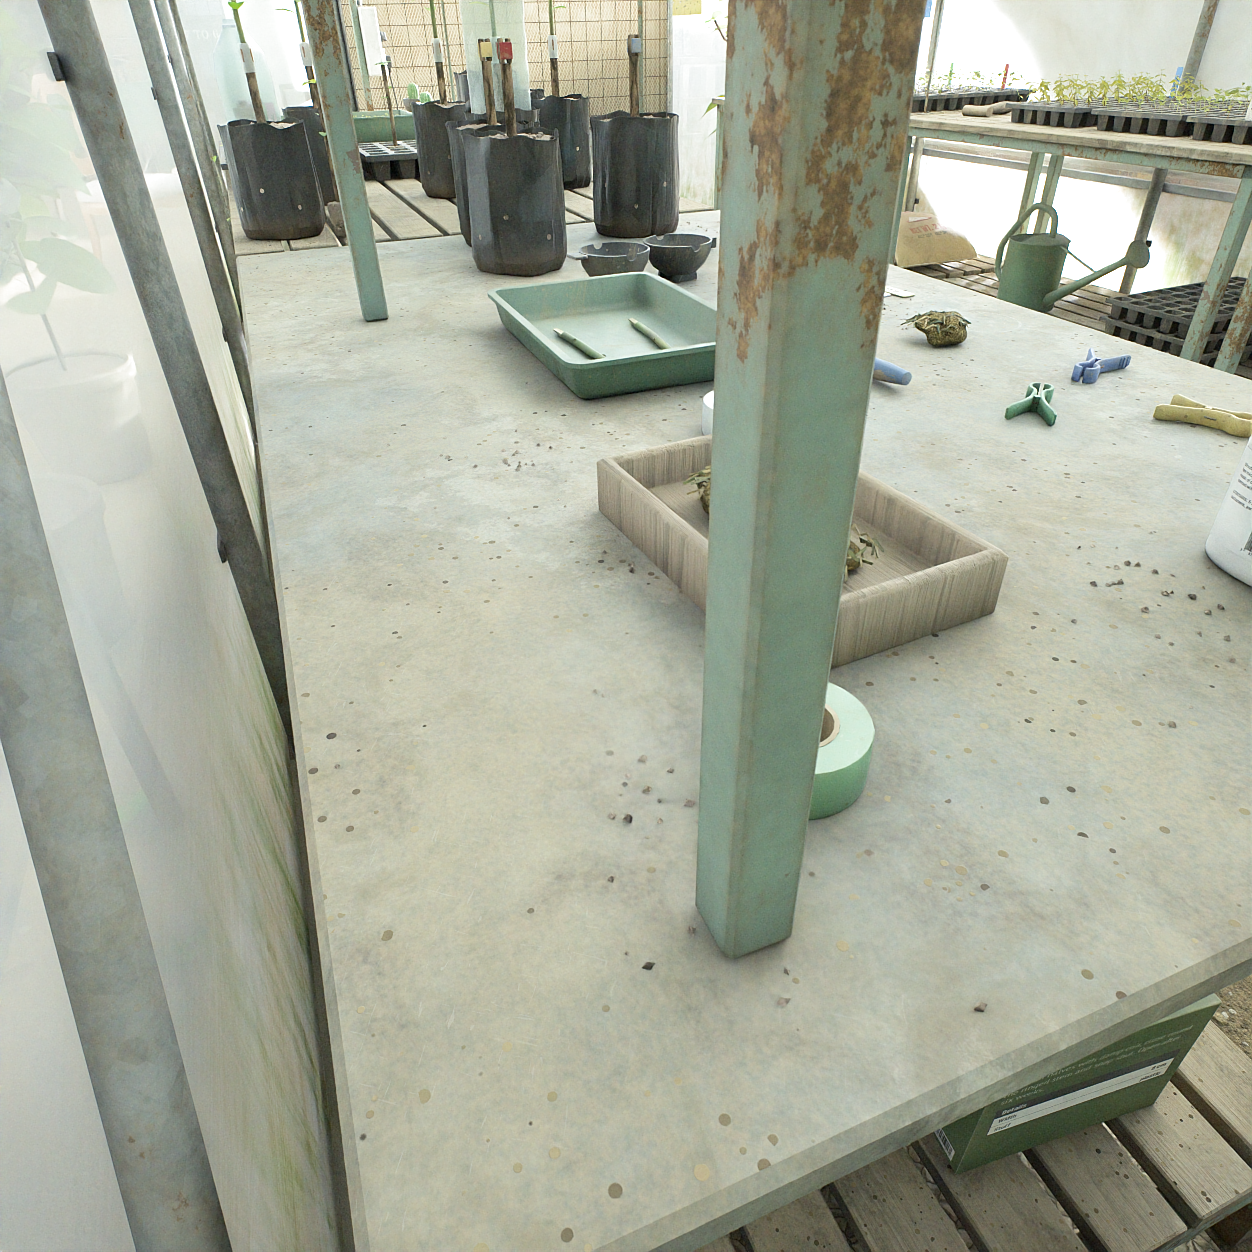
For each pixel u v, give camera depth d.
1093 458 0.577
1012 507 0.521
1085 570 0.459
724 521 0.194
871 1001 0.259
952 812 0.320
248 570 1.075
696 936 0.278
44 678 0.243
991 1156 0.707
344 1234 0.743
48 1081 0.278
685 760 0.346
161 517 0.729
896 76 0.139
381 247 1.220
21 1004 0.273
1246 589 0.440
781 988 0.263
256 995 0.634
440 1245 0.209
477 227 1.038
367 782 0.340
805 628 0.200
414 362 0.781
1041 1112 0.682
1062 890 0.290
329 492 0.559
